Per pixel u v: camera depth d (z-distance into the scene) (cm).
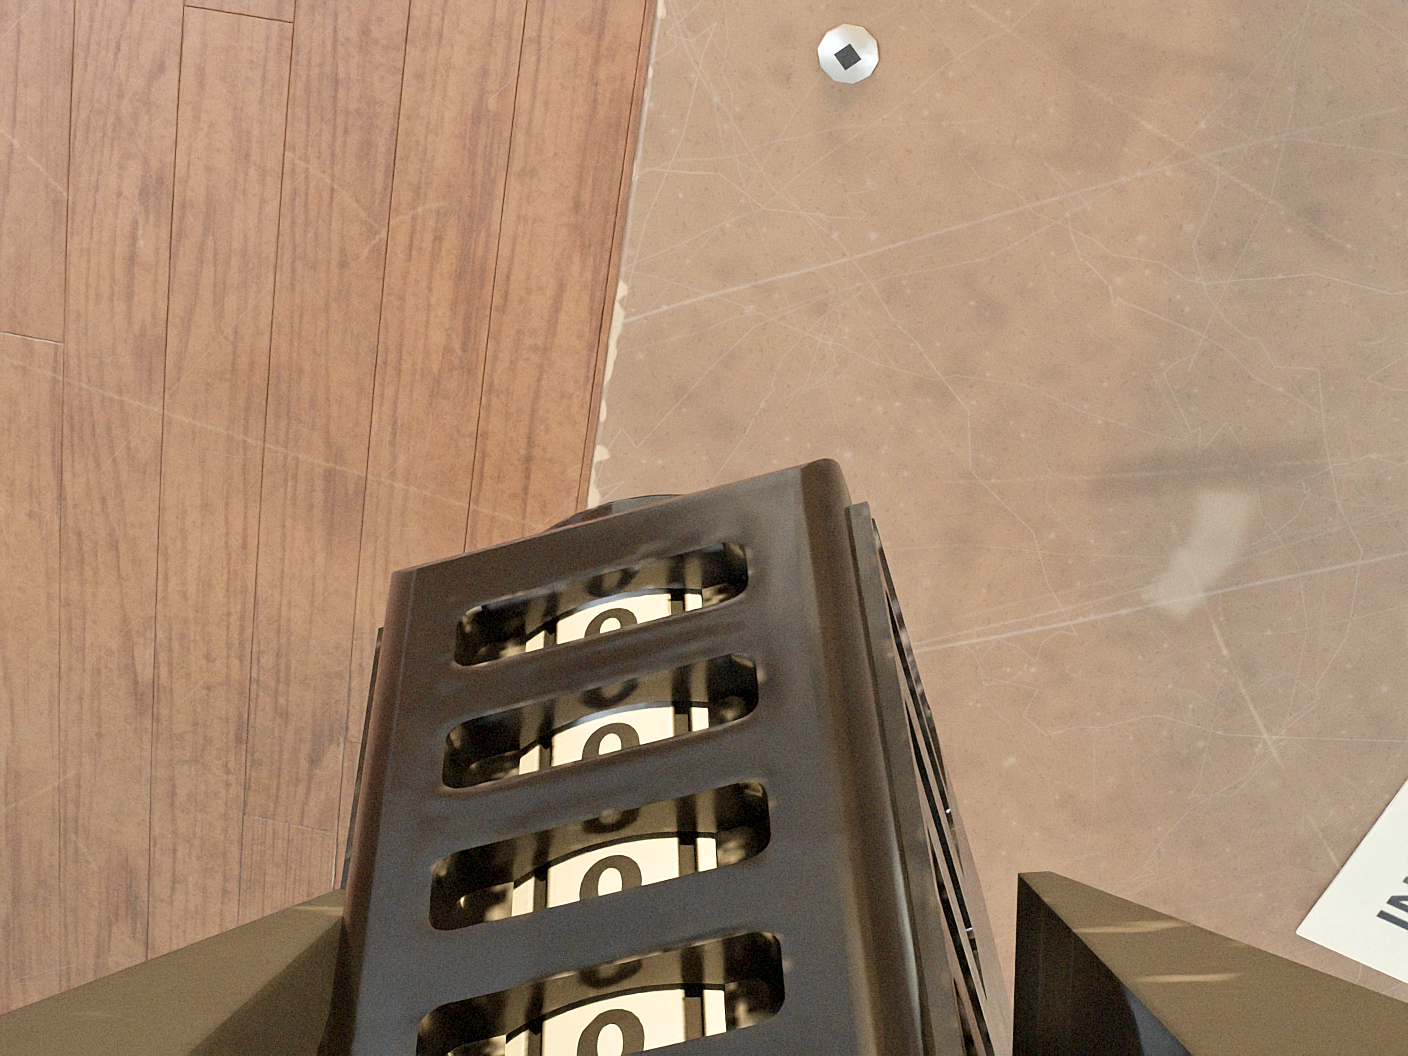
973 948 11.8
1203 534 25.2
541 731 11.0
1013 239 23.9
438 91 114.3
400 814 10.5
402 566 127.0
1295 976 8.8
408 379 121.8
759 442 25.3
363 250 118.7
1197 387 24.4
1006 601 25.9
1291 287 23.8
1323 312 23.9
